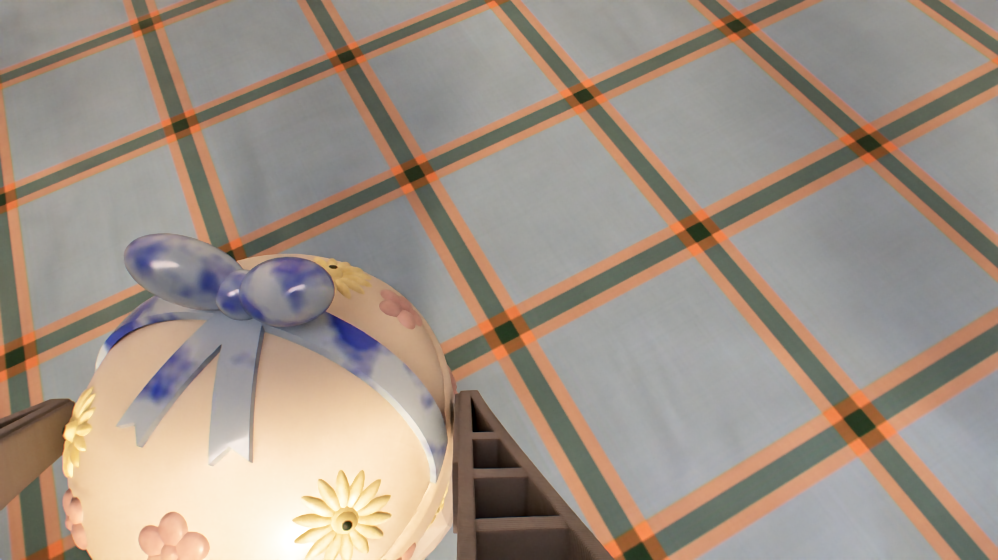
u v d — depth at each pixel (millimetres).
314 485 99
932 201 227
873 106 251
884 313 207
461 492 83
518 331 215
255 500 97
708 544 177
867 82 257
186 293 102
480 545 74
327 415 102
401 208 245
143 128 279
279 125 273
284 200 252
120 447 101
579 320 215
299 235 242
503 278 225
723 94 261
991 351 198
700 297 215
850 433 189
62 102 291
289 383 103
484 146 257
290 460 99
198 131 275
